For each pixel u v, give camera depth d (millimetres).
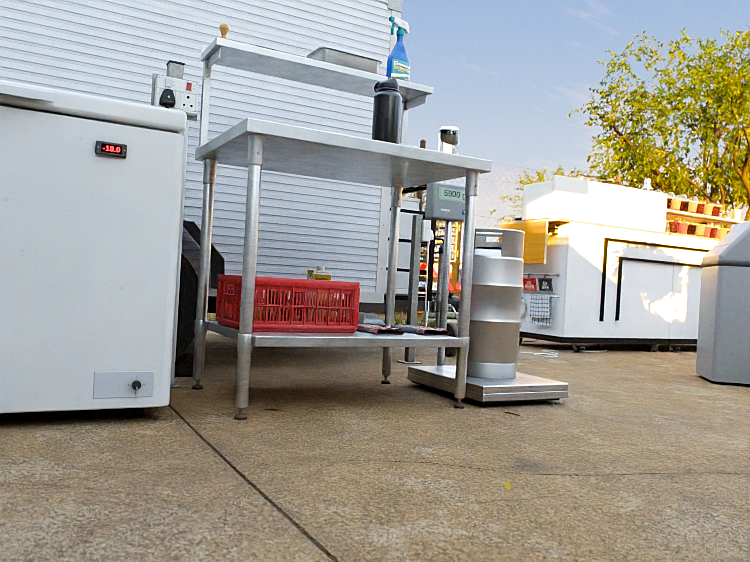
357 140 1990
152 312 1767
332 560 980
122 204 1722
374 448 1635
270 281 2025
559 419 2149
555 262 4700
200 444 1577
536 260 4666
